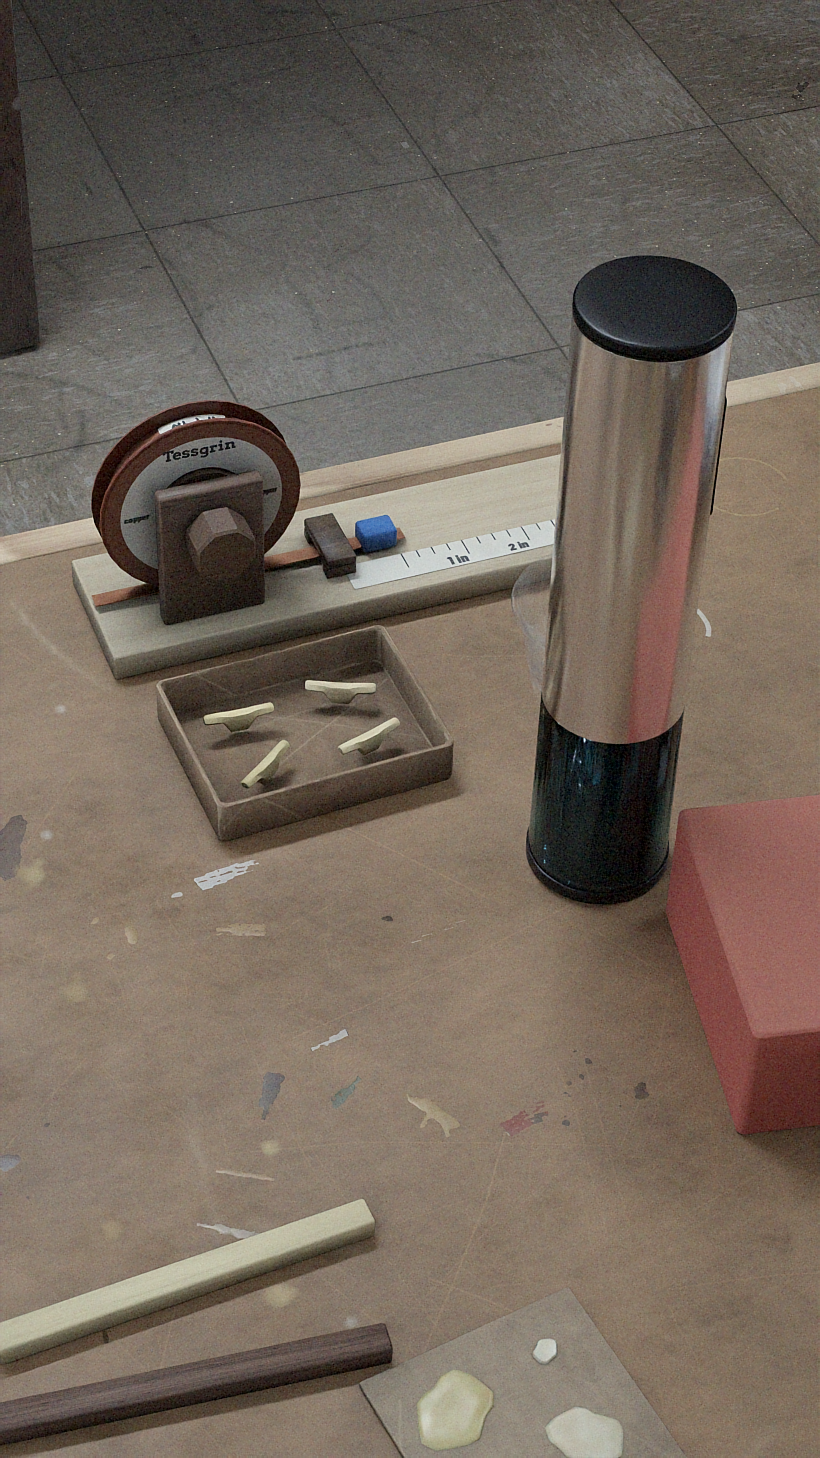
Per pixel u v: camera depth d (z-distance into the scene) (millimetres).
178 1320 805
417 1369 792
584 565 833
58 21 2870
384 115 2748
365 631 1006
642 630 845
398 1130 858
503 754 984
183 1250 823
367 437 2359
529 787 972
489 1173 847
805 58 2853
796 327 2496
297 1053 880
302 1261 821
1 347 2416
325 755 979
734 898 867
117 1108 862
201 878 936
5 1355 789
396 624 1035
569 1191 843
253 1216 833
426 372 2430
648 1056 883
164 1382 780
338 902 929
